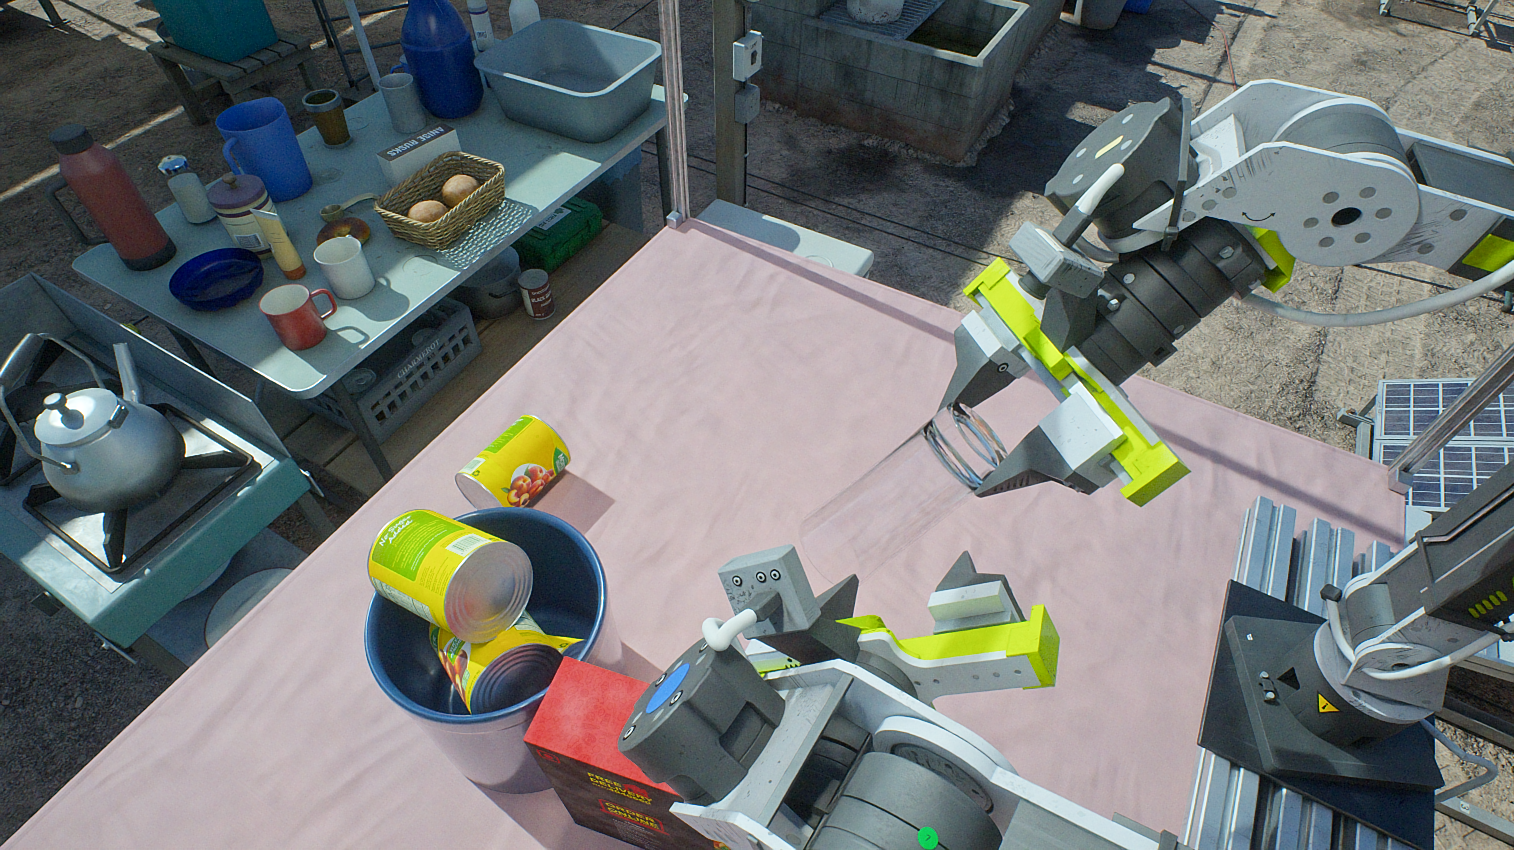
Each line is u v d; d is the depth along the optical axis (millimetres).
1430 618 529
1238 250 389
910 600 802
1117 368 437
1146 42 3821
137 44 3731
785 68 3191
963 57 2782
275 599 795
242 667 747
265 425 1155
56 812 659
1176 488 898
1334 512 877
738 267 1154
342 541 841
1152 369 2326
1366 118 361
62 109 3312
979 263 2644
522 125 1848
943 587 405
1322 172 345
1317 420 2200
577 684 523
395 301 1431
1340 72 3649
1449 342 2420
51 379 1314
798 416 964
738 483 897
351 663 751
